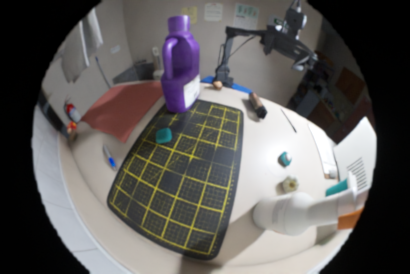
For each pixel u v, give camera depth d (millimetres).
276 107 380
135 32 722
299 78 789
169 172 206
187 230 142
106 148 219
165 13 516
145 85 443
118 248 52
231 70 1156
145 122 290
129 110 322
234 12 447
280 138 277
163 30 768
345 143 151
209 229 145
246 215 161
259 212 141
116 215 131
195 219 155
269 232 131
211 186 194
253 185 198
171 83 216
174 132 266
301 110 1745
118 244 61
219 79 583
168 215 155
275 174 210
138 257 60
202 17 585
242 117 312
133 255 58
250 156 238
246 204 175
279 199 116
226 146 248
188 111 316
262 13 333
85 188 124
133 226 128
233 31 253
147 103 341
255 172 215
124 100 369
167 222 147
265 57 823
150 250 93
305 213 57
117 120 292
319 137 294
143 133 261
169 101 269
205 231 142
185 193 184
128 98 376
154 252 93
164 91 243
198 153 235
